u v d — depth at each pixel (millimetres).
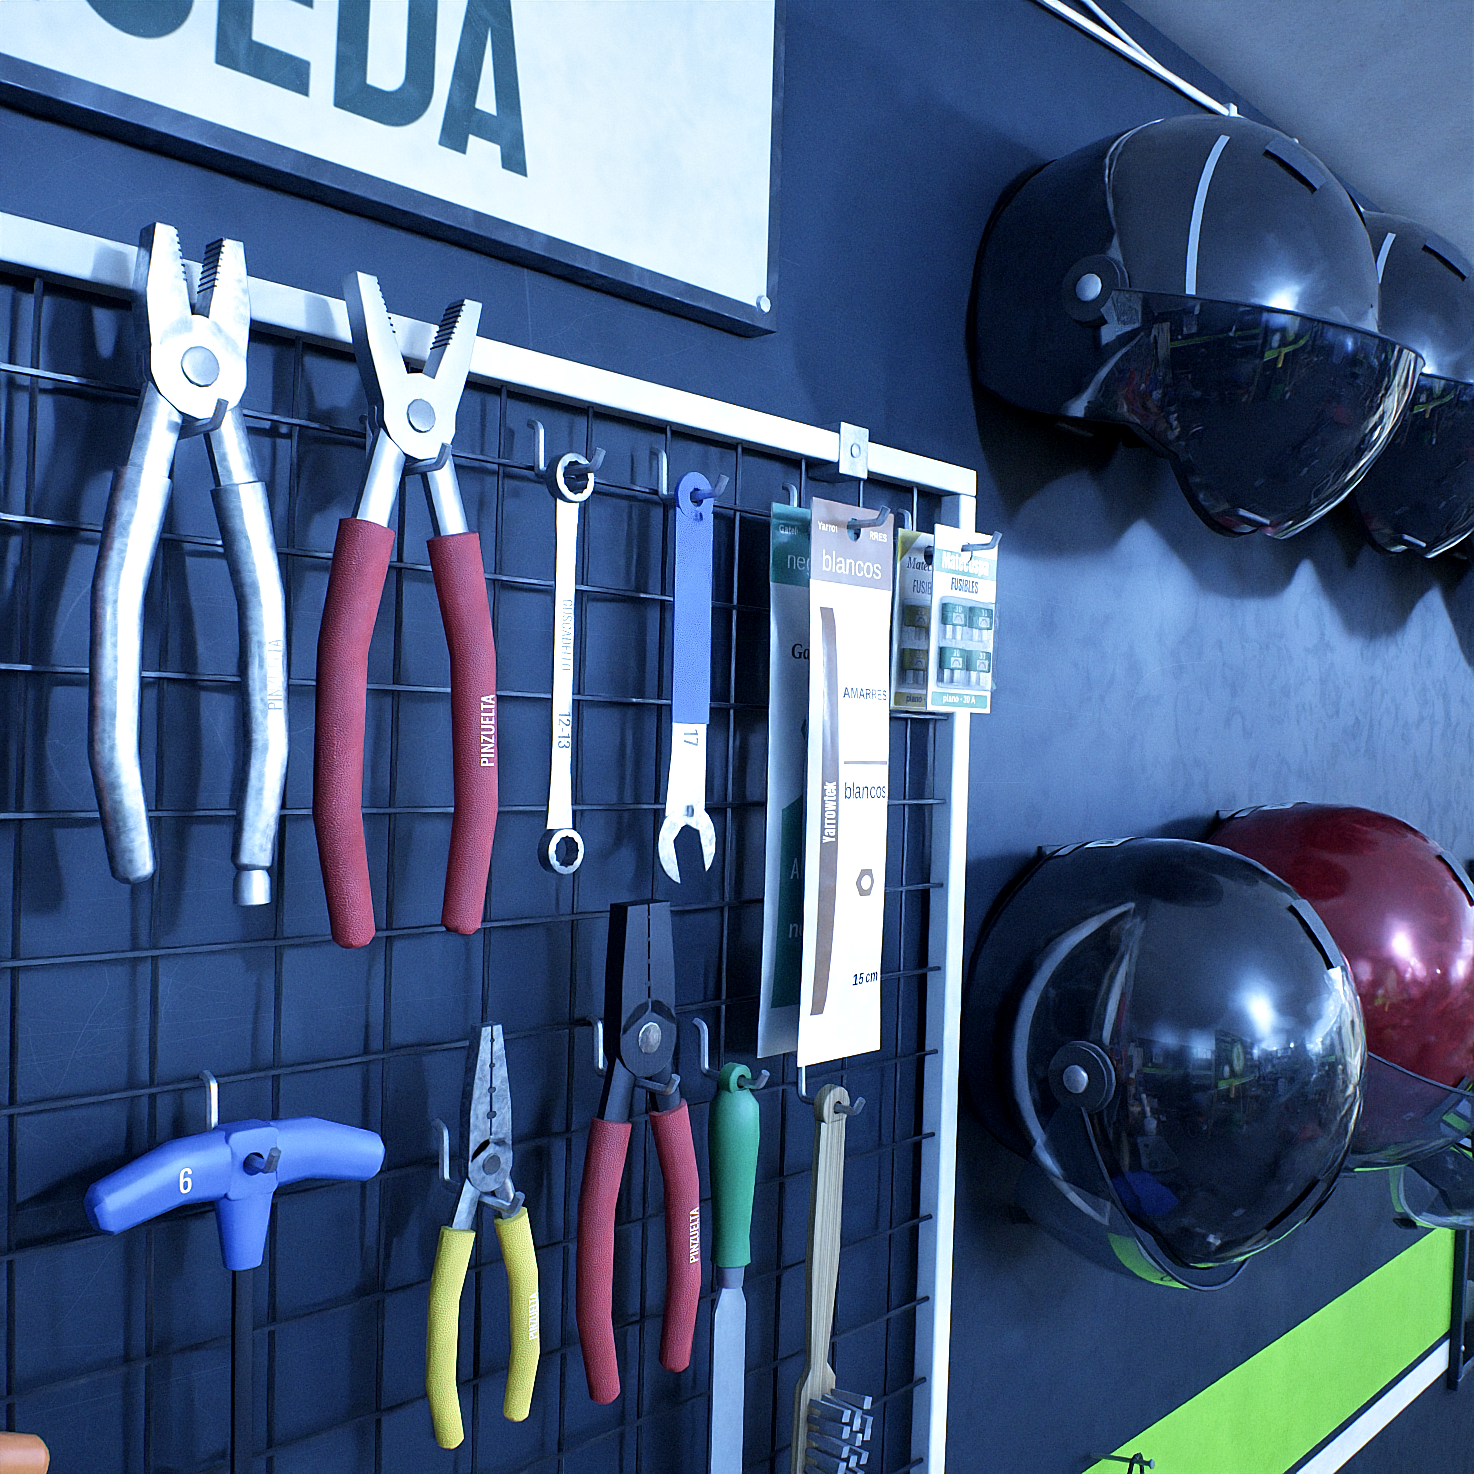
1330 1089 829
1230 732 1197
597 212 666
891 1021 870
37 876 508
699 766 687
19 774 490
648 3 686
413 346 592
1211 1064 817
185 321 489
